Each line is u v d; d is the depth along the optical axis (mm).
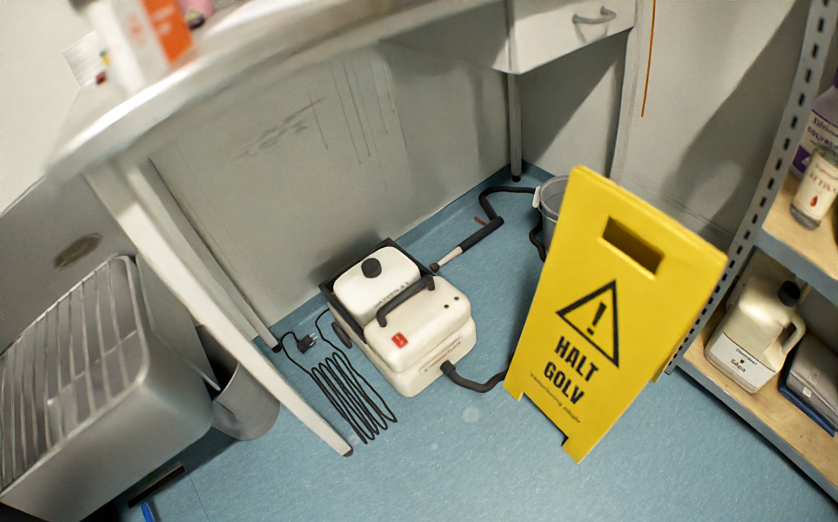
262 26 314
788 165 393
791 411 623
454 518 790
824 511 488
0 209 523
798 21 419
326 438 816
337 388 1068
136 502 892
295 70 382
